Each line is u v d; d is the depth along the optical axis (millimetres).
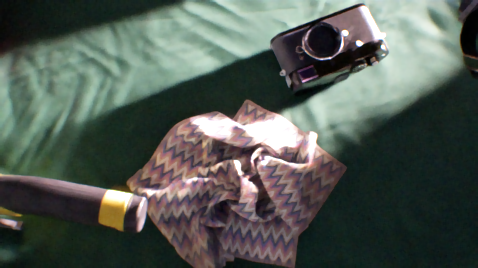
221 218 850
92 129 899
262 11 955
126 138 895
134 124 901
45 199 735
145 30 945
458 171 881
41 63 929
